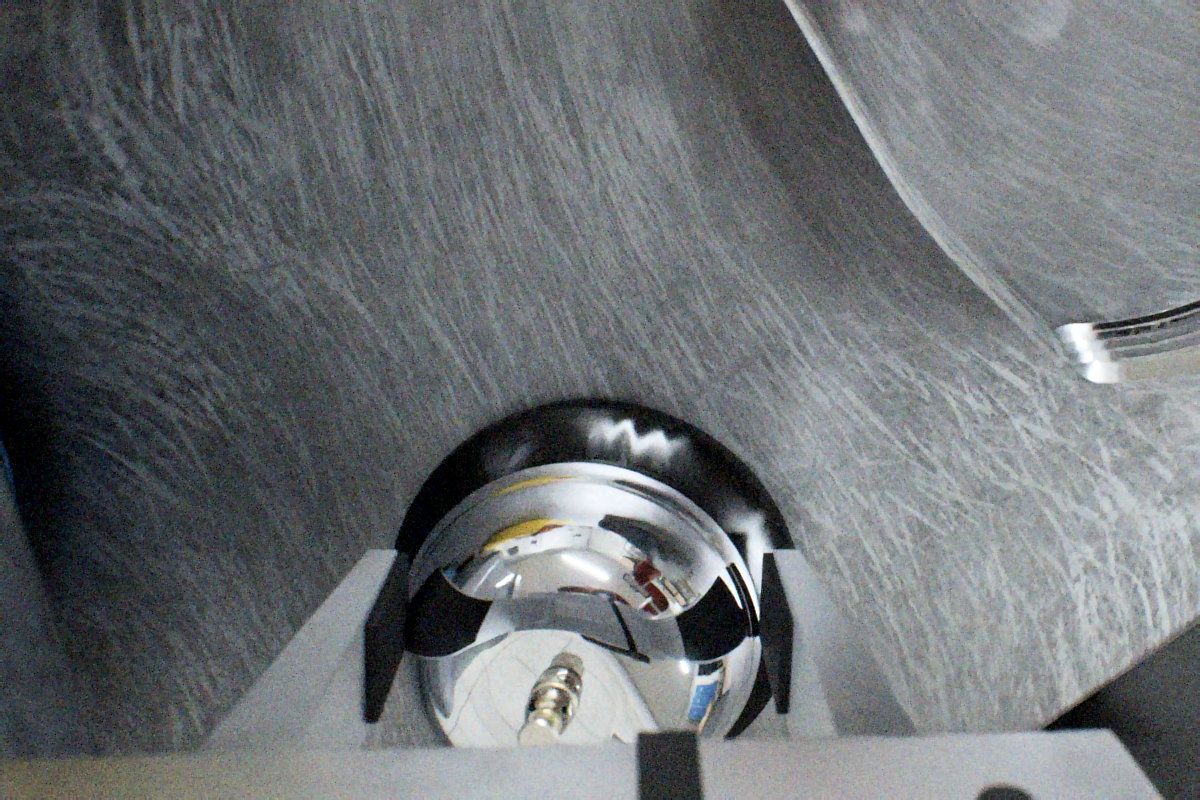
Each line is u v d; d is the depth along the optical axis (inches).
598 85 9.77
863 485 10.54
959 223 10.04
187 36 9.66
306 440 10.41
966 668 10.94
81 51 9.67
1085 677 10.97
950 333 10.25
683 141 9.87
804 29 8.49
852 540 10.65
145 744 11.03
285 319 10.17
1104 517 10.63
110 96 9.75
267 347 10.22
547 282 10.12
